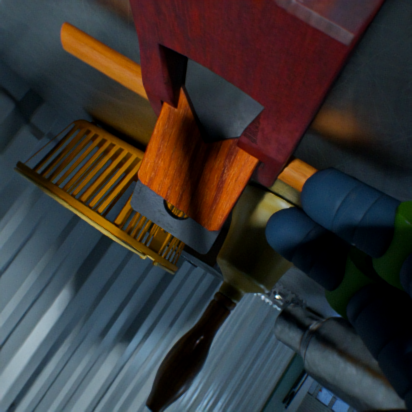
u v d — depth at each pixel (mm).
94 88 274
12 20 248
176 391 247
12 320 582
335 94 119
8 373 624
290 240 102
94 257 660
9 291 562
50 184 331
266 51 90
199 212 162
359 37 73
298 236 101
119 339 864
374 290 88
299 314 579
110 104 286
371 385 442
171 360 250
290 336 567
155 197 173
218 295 262
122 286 783
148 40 119
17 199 506
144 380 1066
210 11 89
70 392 791
